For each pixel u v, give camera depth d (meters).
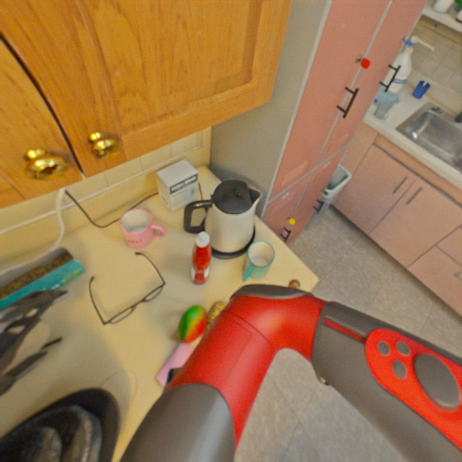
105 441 0.632
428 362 0.288
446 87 1.904
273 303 0.360
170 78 0.436
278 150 0.865
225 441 0.291
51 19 0.305
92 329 0.757
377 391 0.293
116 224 0.928
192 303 0.832
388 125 1.658
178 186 0.929
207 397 0.296
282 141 0.835
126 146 0.455
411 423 0.280
